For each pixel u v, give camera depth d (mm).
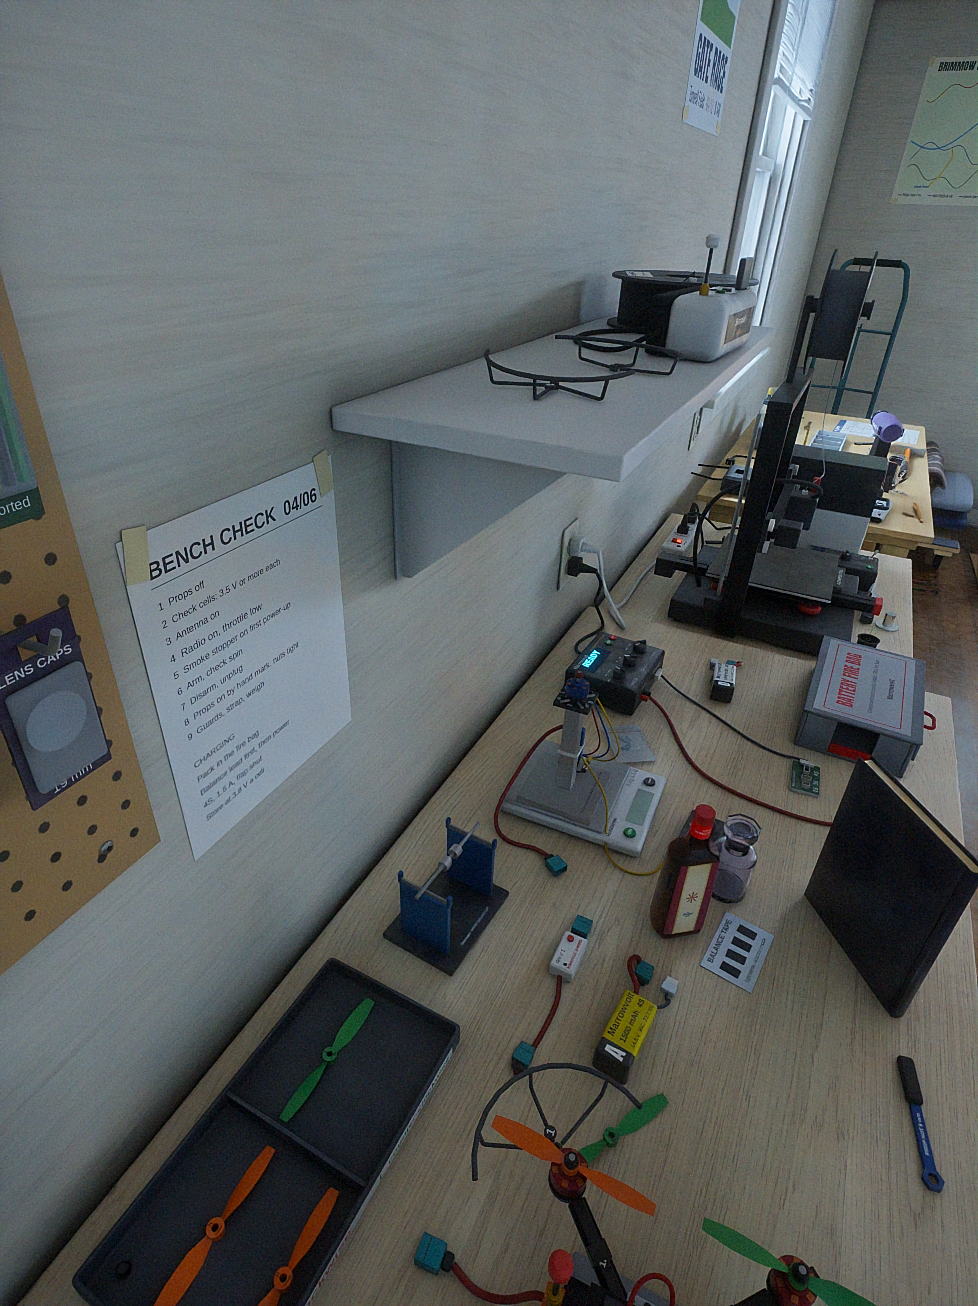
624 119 993
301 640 640
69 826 441
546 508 1123
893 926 713
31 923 434
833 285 1199
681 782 1018
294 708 658
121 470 434
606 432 549
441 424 553
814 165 2883
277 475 557
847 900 778
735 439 2917
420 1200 583
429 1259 542
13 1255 524
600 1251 507
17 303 357
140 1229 558
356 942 783
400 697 844
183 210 425
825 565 1501
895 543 1913
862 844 748
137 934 552
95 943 515
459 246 703
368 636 743
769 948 793
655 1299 530
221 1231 552
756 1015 727
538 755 1020
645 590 1613
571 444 519
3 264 347
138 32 375
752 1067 682
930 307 3669
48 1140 525
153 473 455
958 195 3430
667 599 1579
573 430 551
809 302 1257
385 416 570
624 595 1589
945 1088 672
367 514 682
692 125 1279
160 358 438
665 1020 719
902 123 3403
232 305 476
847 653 1202
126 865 492
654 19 995
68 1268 539
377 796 858
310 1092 641
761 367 3059
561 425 562
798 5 1733
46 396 382
